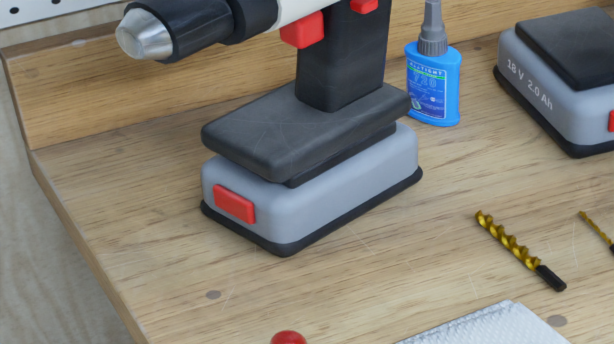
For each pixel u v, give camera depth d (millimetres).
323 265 876
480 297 848
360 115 864
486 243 886
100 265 886
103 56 948
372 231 899
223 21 747
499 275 862
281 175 835
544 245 882
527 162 949
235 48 987
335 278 866
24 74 933
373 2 814
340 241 893
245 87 1015
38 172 981
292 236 869
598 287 850
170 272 876
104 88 967
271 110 871
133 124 999
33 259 1078
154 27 730
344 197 882
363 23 833
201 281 869
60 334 1146
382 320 836
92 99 970
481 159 953
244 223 883
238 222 888
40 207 1045
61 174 959
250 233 885
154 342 829
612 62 932
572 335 820
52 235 1068
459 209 913
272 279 868
